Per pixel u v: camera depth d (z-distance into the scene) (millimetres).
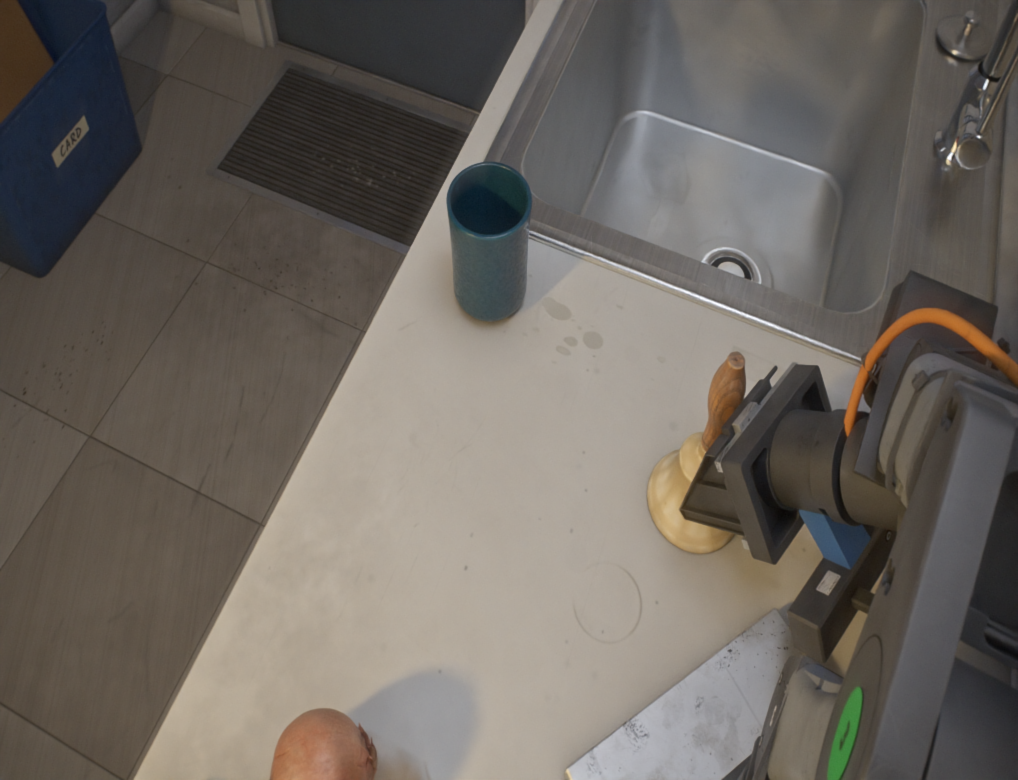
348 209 2159
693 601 675
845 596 577
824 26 1154
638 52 1279
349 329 1977
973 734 224
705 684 629
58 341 1957
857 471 487
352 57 2407
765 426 579
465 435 750
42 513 1741
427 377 780
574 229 868
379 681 643
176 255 2088
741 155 1298
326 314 2000
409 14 2227
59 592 1658
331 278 2052
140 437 1832
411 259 851
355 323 1984
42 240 2003
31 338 1961
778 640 645
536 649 655
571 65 1021
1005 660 250
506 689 640
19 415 1858
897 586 250
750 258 1193
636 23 1247
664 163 1289
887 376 497
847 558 583
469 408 764
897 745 224
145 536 1717
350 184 2201
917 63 1004
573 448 744
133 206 2169
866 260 959
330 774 539
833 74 1187
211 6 2473
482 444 745
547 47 1010
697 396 771
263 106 2348
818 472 542
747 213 1238
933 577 231
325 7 2333
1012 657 251
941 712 227
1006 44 829
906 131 950
